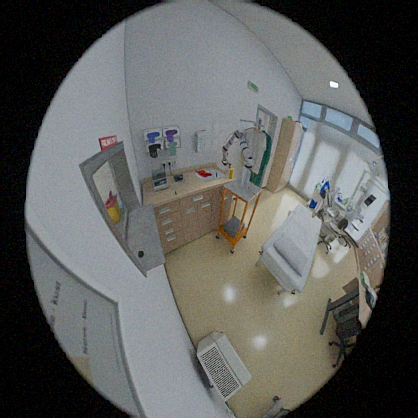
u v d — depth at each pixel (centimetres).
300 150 298.8
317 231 122.8
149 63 56.9
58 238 6.4
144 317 27.2
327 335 54.4
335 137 155.5
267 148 167.0
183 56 67.3
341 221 118.2
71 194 10.6
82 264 10.7
